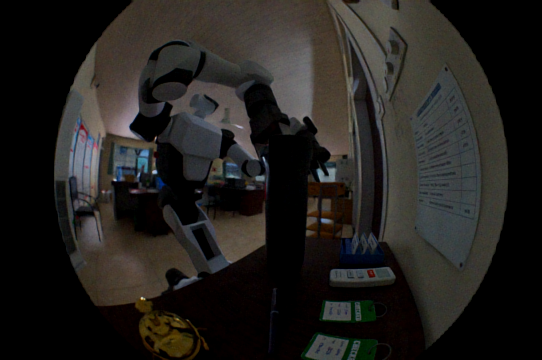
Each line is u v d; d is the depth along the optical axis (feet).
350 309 0.440
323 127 14.304
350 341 0.225
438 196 0.429
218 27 3.027
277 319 0.413
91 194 3.711
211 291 0.583
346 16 1.245
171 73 0.486
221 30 3.231
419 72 0.397
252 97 1.018
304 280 0.784
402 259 0.748
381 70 1.049
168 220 1.405
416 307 0.226
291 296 0.623
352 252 1.019
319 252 1.206
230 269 0.873
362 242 1.074
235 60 5.268
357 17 0.797
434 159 0.477
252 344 0.261
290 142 0.785
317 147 1.424
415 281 0.424
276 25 3.330
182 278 1.799
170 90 0.564
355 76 3.389
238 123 13.608
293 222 0.828
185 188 1.569
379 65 1.046
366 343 0.178
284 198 0.828
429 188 0.538
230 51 4.593
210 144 1.698
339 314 0.423
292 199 0.835
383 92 1.235
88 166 3.100
